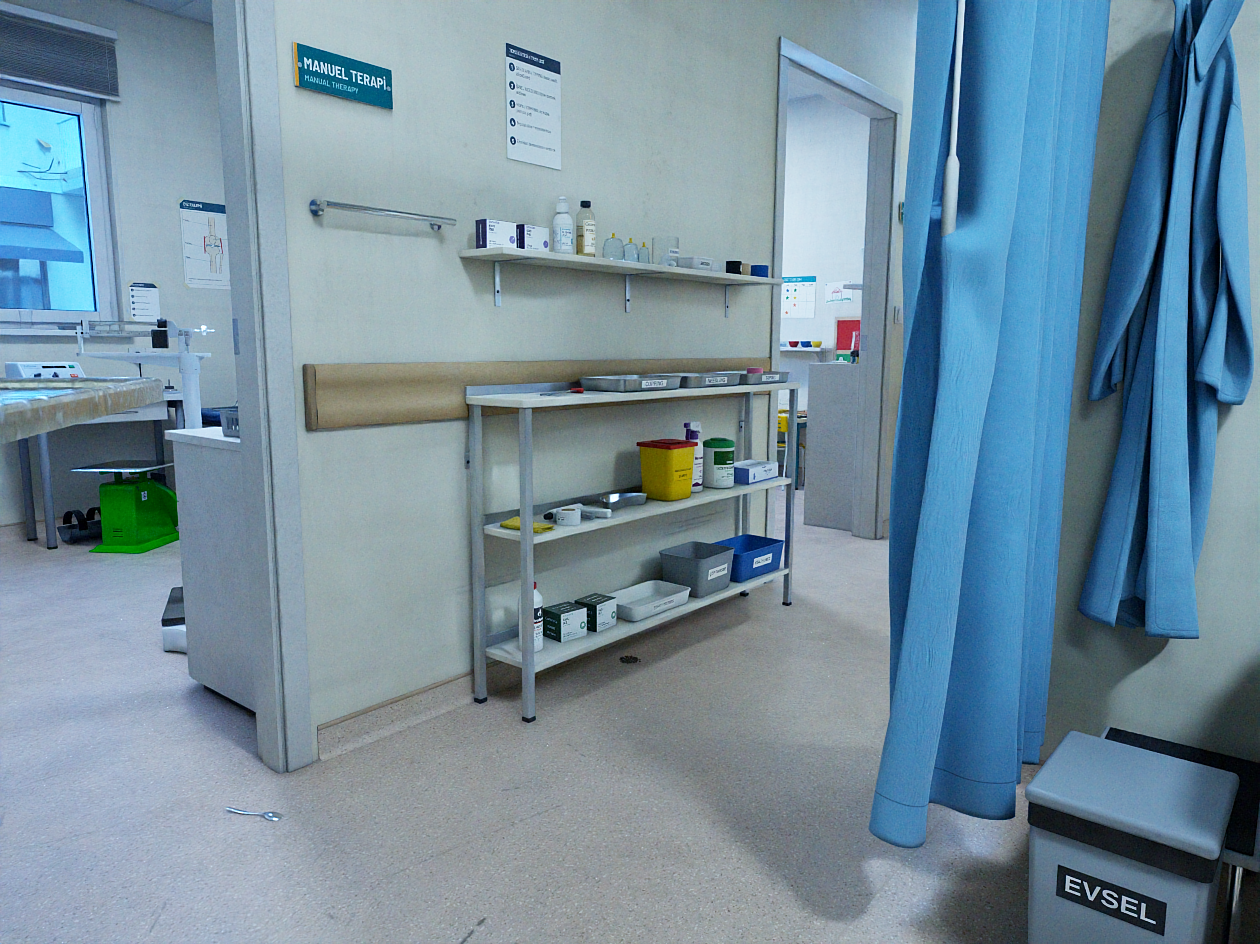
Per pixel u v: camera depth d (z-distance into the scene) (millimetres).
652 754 2149
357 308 2082
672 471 2776
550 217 2539
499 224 2269
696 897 1597
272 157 1877
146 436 4870
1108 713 1858
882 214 4313
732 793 1965
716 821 1850
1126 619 1735
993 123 1296
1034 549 1605
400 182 2140
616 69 2695
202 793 1957
